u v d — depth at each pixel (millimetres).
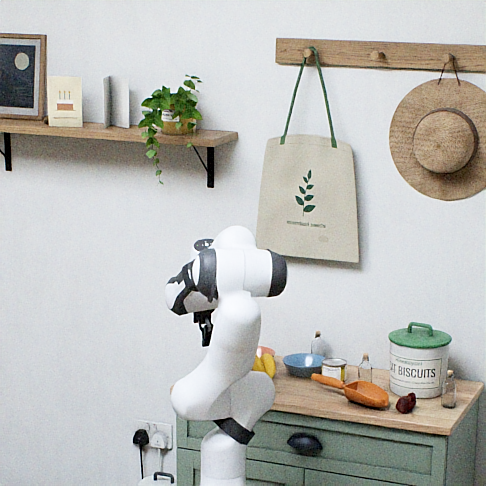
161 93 3653
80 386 4378
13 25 4098
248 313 2926
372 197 3802
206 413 3090
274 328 4041
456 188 3687
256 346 2998
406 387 3659
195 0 3844
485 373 3818
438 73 3629
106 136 3867
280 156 3817
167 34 3907
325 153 3763
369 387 3639
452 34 3584
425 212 3753
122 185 4107
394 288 3853
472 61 3566
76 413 4414
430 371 3634
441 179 3693
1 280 4382
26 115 4111
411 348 3615
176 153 4004
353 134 3771
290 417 3634
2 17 4106
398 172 3751
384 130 3733
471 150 3590
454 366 3849
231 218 3994
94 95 4057
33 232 4281
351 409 3573
